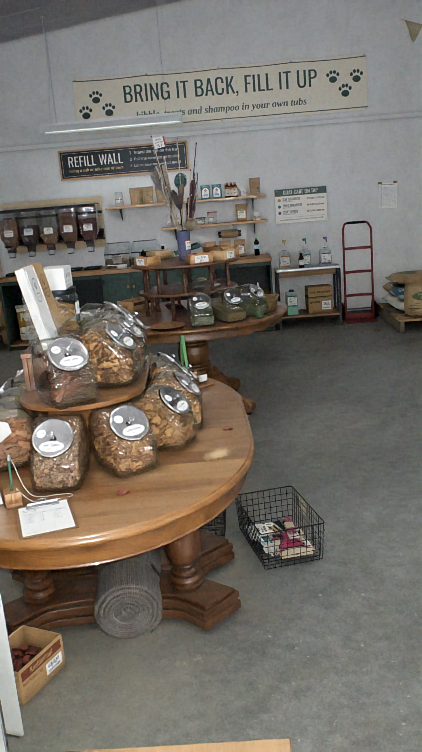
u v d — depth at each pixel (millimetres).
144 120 7957
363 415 5357
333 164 8788
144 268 5349
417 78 8542
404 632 2787
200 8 8391
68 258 9101
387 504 3880
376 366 6701
